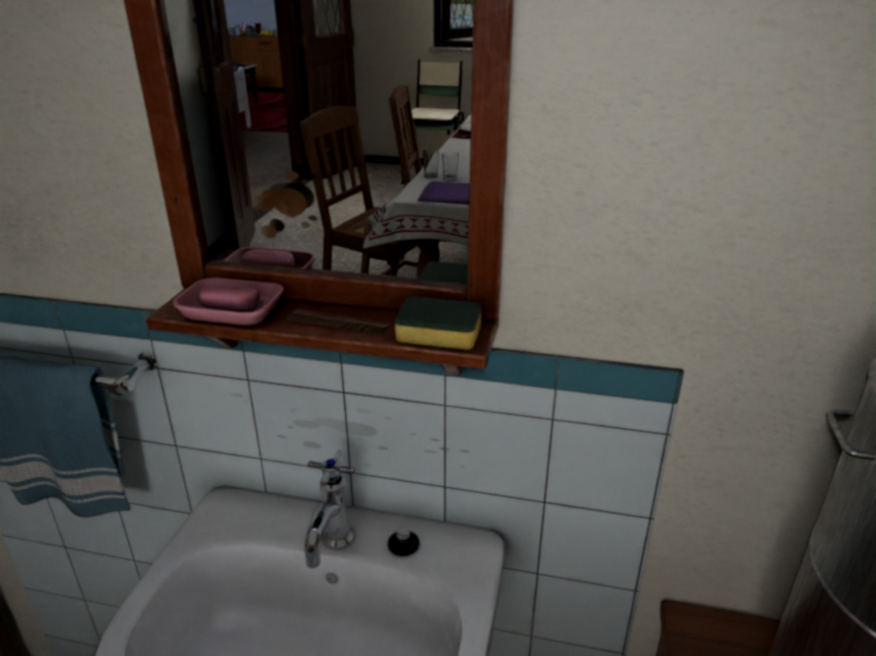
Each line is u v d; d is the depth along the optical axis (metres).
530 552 1.049
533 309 0.859
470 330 0.778
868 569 0.677
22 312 1.040
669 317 0.824
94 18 0.803
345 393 0.980
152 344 1.016
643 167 0.747
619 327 0.844
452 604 0.935
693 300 0.807
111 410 1.032
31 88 0.865
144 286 0.976
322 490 0.964
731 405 0.862
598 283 0.823
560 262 0.821
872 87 0.664
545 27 0.702
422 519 1.061
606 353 0.865
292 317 0.856
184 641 0.992
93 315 1.012
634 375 0.861
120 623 0.896
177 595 0.986
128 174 0.894
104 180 0.907
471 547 1.011
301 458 1.061
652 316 0.828
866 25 0.641
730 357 0.831
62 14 0.810
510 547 1.053
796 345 0.805
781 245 0.755
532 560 1.056
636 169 0.750
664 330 0.833
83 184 0.917
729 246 0.768
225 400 1.038
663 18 0.675
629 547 1.001
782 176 0.720
